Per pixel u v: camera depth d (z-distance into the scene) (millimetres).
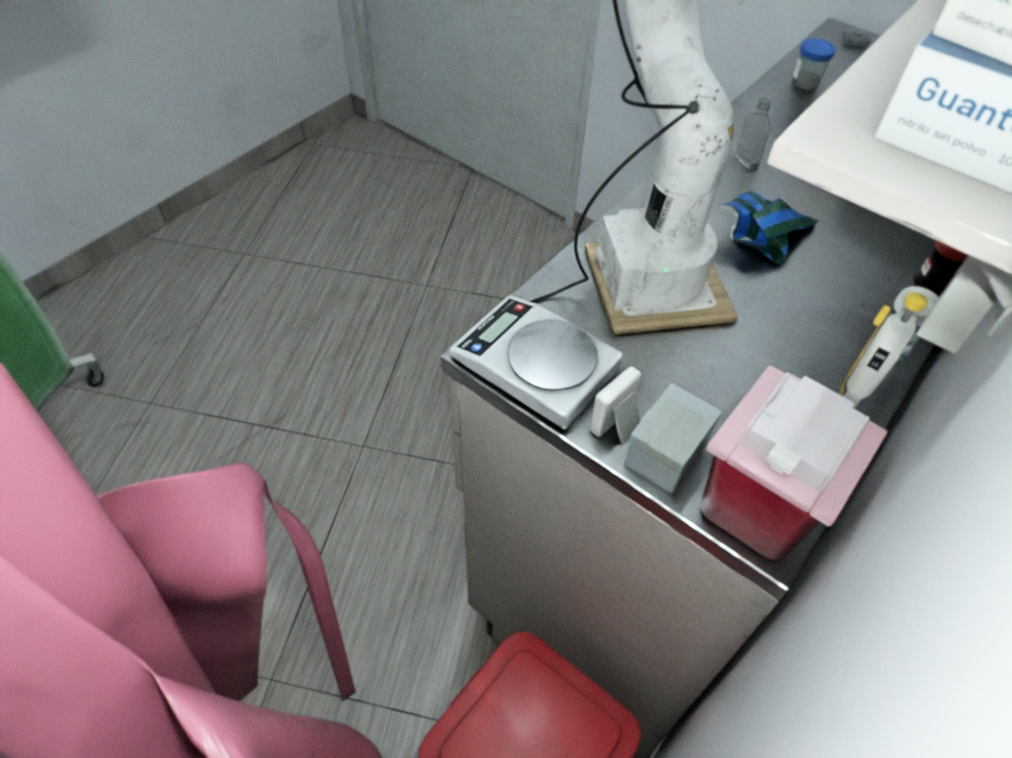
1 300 681
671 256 947
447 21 2278
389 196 2545
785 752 355
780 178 1198
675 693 1143
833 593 536
